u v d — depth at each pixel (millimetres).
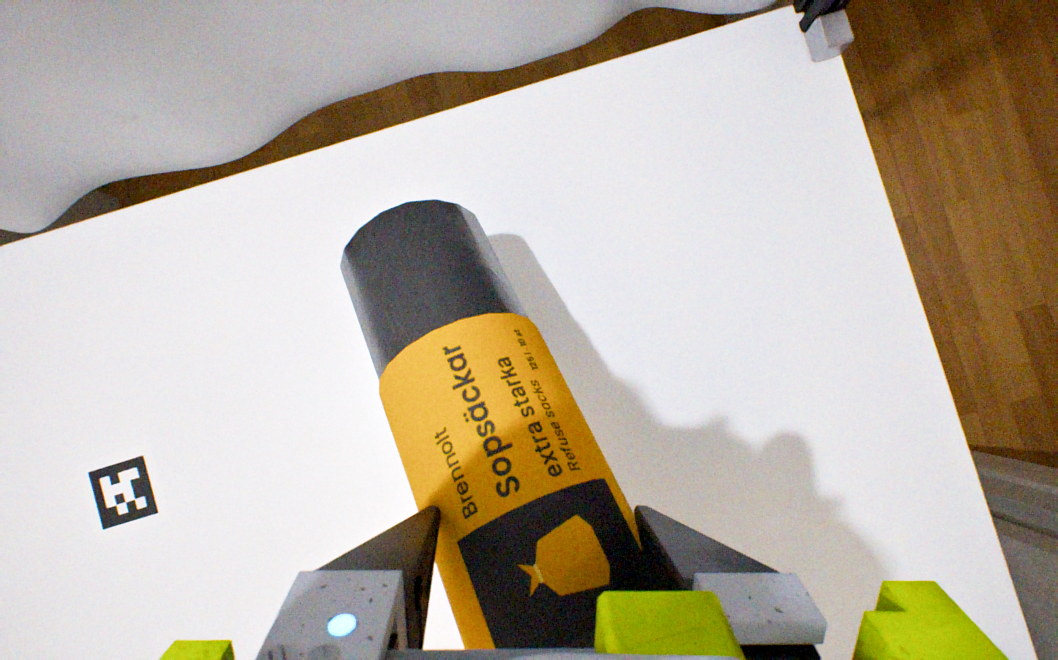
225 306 363
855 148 347
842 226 346
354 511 354
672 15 1229
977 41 1193
